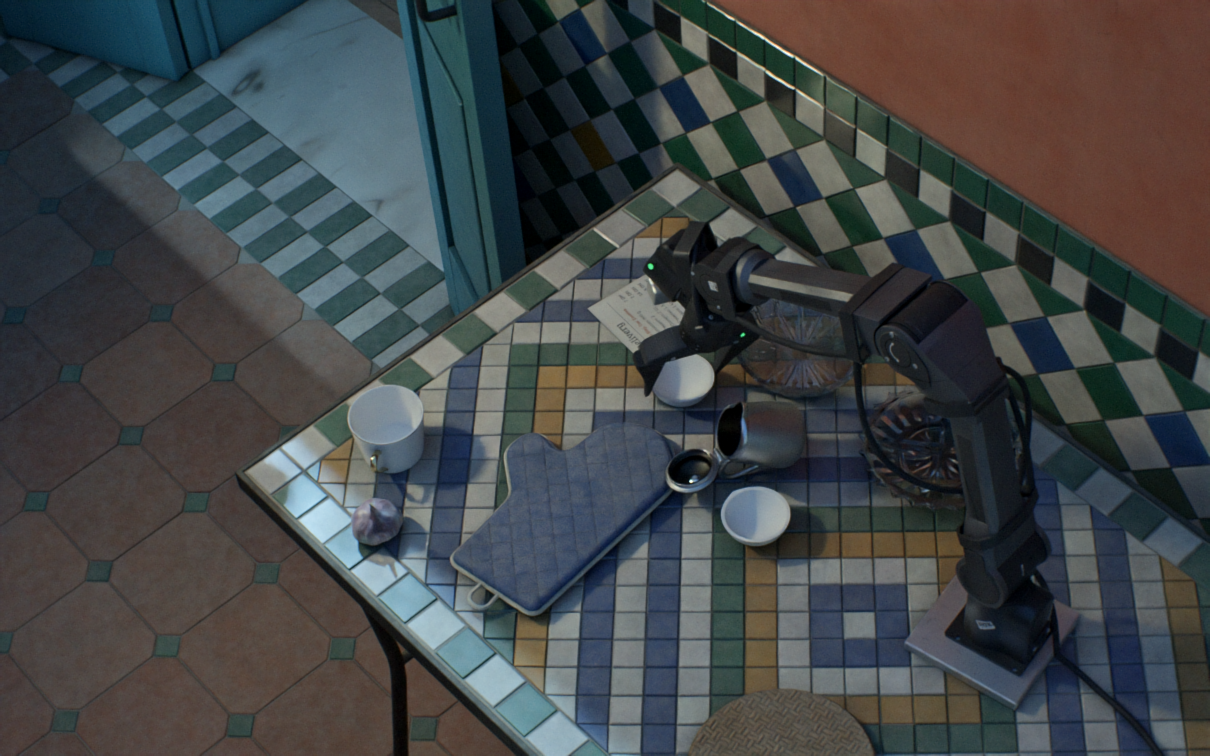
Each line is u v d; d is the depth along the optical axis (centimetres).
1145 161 202.8
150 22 386.8
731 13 244.9
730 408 227.3
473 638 218.6
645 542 225.6
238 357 349.3
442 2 265.8
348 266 362.0
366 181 375.8
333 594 315.4
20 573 321.7
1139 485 234.1
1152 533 221.8
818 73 237.2
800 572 221.5
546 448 232.2
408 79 393.9
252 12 403.4
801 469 230.8
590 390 240.4
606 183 292.8
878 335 189.8
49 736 301.2
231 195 375.9
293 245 366.1
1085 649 212.5
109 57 401.3
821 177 249.2
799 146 249.0
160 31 387.5
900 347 188.1
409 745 296.8
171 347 351.8
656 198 260.7
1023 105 212.8
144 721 302.1
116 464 335.2
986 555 198.7
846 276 197.0
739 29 244.6
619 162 286.5
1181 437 222.6
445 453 235.5
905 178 235.8
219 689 305.1
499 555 222.8
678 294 217.5
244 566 320.0
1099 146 207.1
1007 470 195.3
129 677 307.5
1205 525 228.0
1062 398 236.2
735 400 237.9
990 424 190.7
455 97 279.3
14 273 366.4
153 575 319.9
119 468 334.6
